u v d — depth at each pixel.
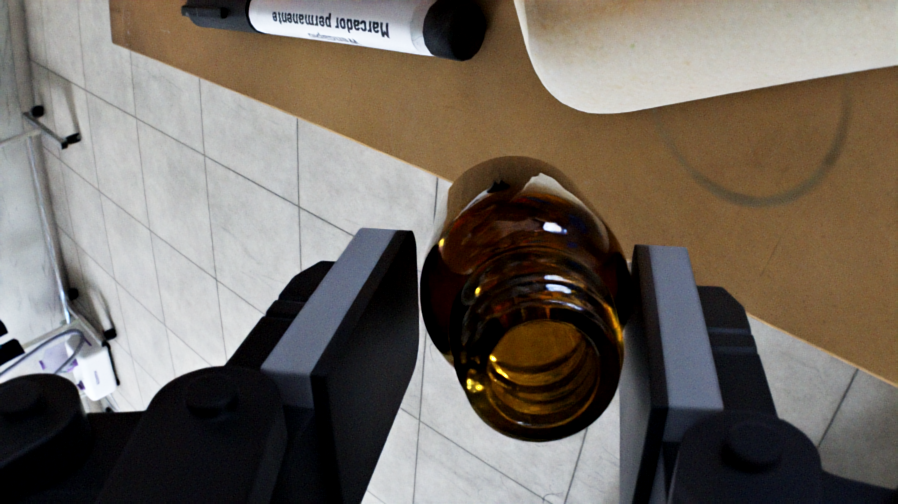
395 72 0.234
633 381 0.079
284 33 0.242
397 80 0.235
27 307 3.110
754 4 0.131
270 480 0.056
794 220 0.162
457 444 1.599
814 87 0.147
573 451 1.361
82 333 3.022
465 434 1.566
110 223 2.558
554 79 0.173
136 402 3.151
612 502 1.338
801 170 0.156
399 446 1.760
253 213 1.822
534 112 0.204
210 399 0.059
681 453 0.053
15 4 2.518
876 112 0.139
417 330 0.105
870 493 0.052
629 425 0.078
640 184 0.189
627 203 0.194
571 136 0.198
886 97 0.136
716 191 0.174
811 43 0.129
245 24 0.250
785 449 0.052
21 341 3.140
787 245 0.165
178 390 0.062
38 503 0.056
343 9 0.216
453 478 1.658
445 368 1.529
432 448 1.669
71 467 0.058
